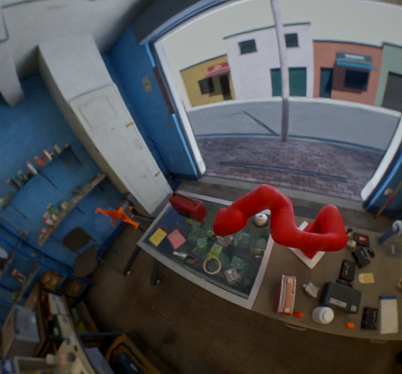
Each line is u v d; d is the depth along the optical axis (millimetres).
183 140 2105
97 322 1070
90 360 347
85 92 921
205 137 4361
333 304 286
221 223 478
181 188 2657
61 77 649
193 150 2385
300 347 601
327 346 502
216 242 1139
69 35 468
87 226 1671
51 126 993
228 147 3396
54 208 1189
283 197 383
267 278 501
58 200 1258
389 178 773
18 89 403
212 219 1932
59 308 772
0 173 552
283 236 329
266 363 593
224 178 2519
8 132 546
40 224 1044
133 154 1641
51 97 862
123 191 1920
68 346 366
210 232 1093
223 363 679
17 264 702
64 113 1019
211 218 1949
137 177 1771
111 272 1641
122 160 1522
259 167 2483
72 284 1237
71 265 1419
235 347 775
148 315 1138
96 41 817
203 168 2785
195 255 1098
